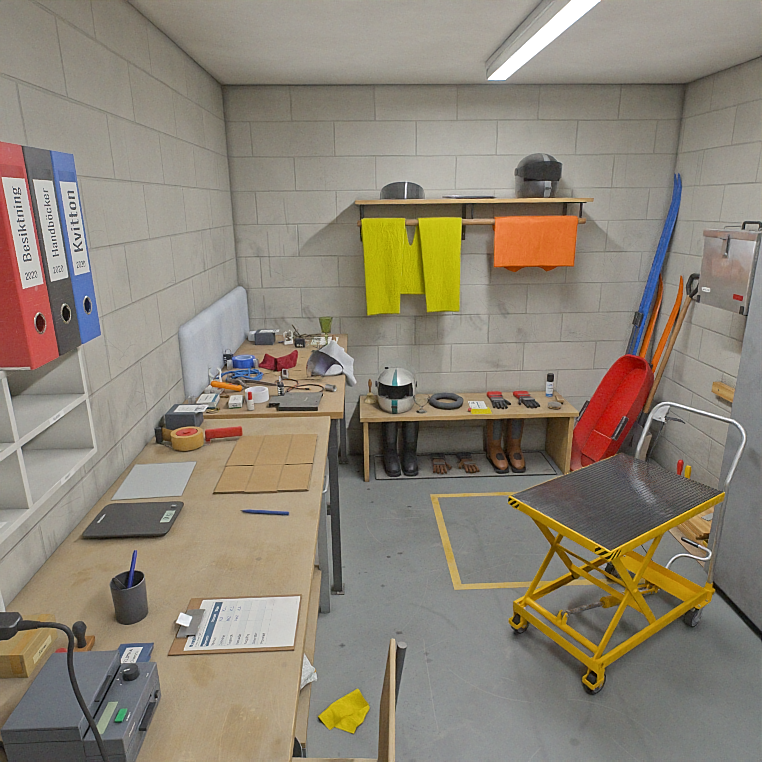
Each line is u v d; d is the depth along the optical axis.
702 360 3.412
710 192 3.298
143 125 2.120
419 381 3.991
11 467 0.897
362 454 4.131
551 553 2.390
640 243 3.785
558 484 2.315
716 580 2.602
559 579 2.512
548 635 2.237
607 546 1.897
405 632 2.419
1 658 1.038
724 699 2.079
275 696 1.008
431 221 3.389
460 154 3.576
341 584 2.663
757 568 2.329
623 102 3.531
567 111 3.532
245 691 1.019
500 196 3.659
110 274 1.807
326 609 2.534
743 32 2.452
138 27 2.092
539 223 3.415
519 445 3.954
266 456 1.950
